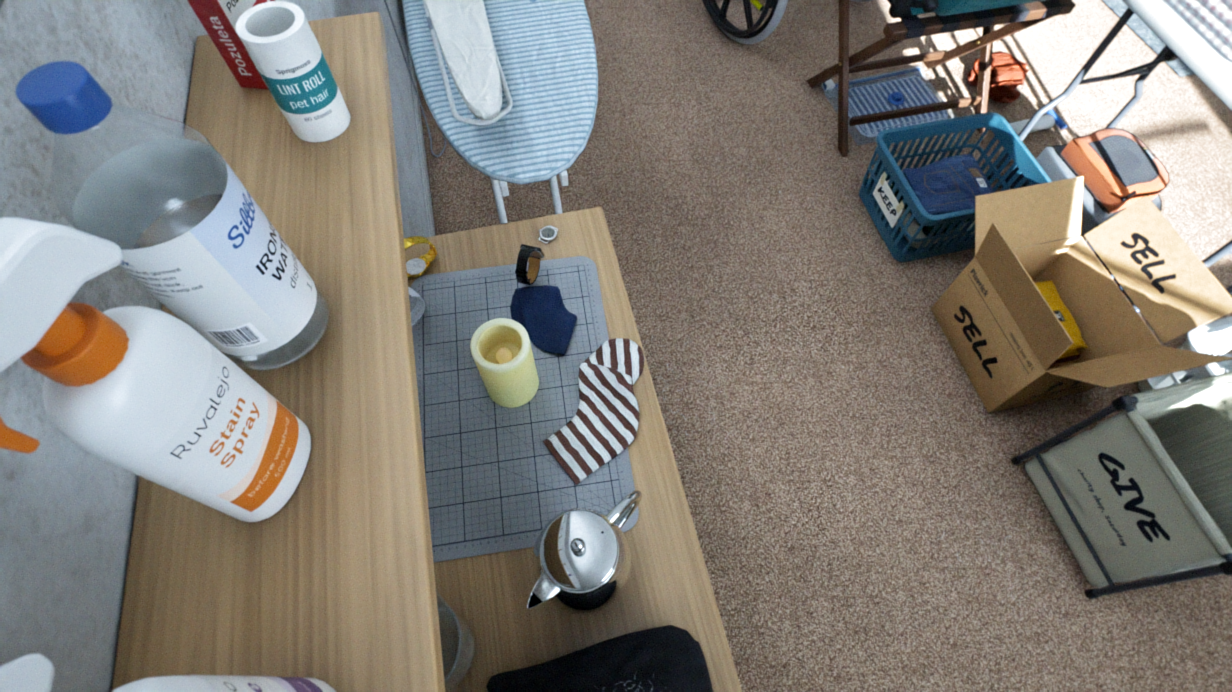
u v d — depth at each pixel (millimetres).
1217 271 2027
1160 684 1464
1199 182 2210
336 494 414
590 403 899
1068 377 1492
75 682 340
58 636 335
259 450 366
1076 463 1533
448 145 2279
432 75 1159
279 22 512
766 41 2566
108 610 373
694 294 1976
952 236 1950
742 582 1567
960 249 2046
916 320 1934
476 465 863
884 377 1840
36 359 252
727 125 2334
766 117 2355
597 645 714
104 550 379
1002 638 1509
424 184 2103
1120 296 1670
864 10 2666
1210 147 2292
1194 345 1601
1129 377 1420
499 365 795
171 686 231
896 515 1648
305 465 419
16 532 322
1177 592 1561
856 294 1979
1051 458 1604
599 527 632
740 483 1687
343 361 461
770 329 1916
